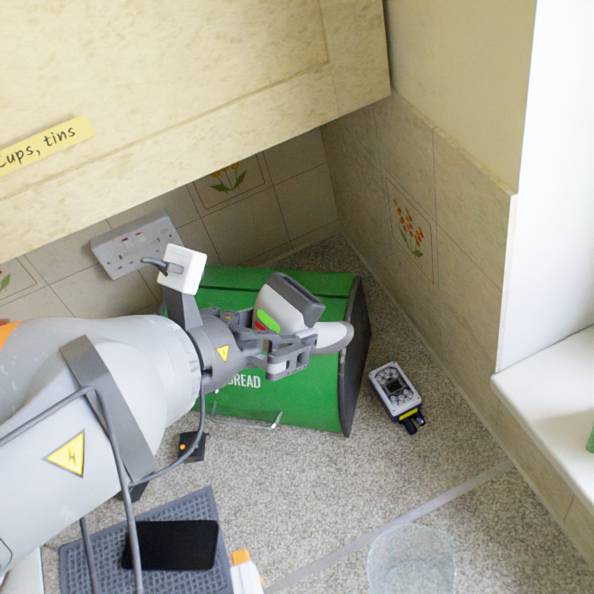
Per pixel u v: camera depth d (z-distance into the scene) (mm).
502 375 773
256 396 947
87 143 599
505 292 658
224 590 828
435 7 544
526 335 746
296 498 897
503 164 553
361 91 679
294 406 932
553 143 523
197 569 845
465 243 692
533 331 747
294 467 930
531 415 729
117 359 380
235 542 872
